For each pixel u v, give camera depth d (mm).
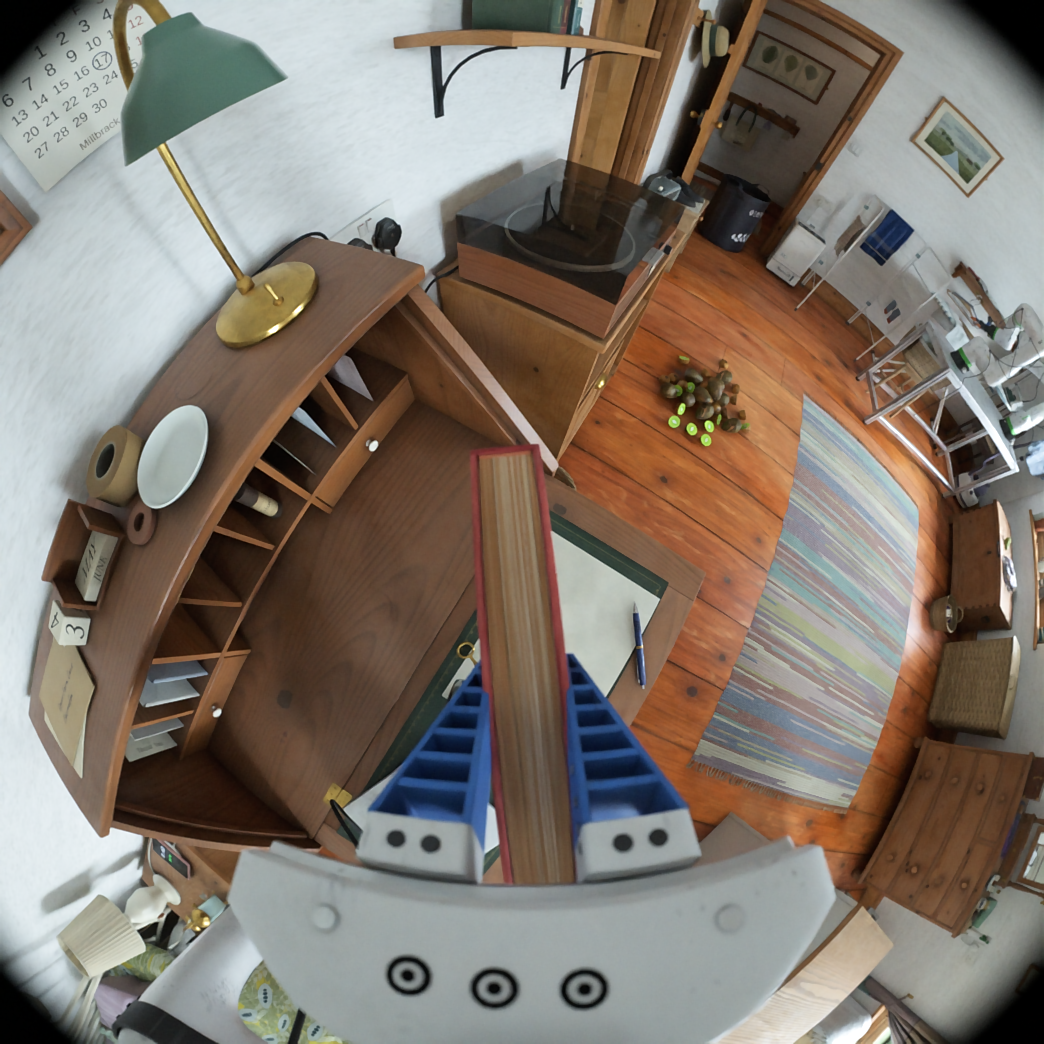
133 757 238
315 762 422
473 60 272
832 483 1499
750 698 1206
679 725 1174
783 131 1453
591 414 1459
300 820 389
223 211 219
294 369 269
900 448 1670
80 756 143
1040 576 761
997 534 1065
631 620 514
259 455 265
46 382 131
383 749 440
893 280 1386
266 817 362
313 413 476
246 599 403
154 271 193
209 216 208
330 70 163
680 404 1453
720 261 1900
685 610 524
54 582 150
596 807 72
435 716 460
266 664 453
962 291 955
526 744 102
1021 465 1052
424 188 460
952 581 1391
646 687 492
